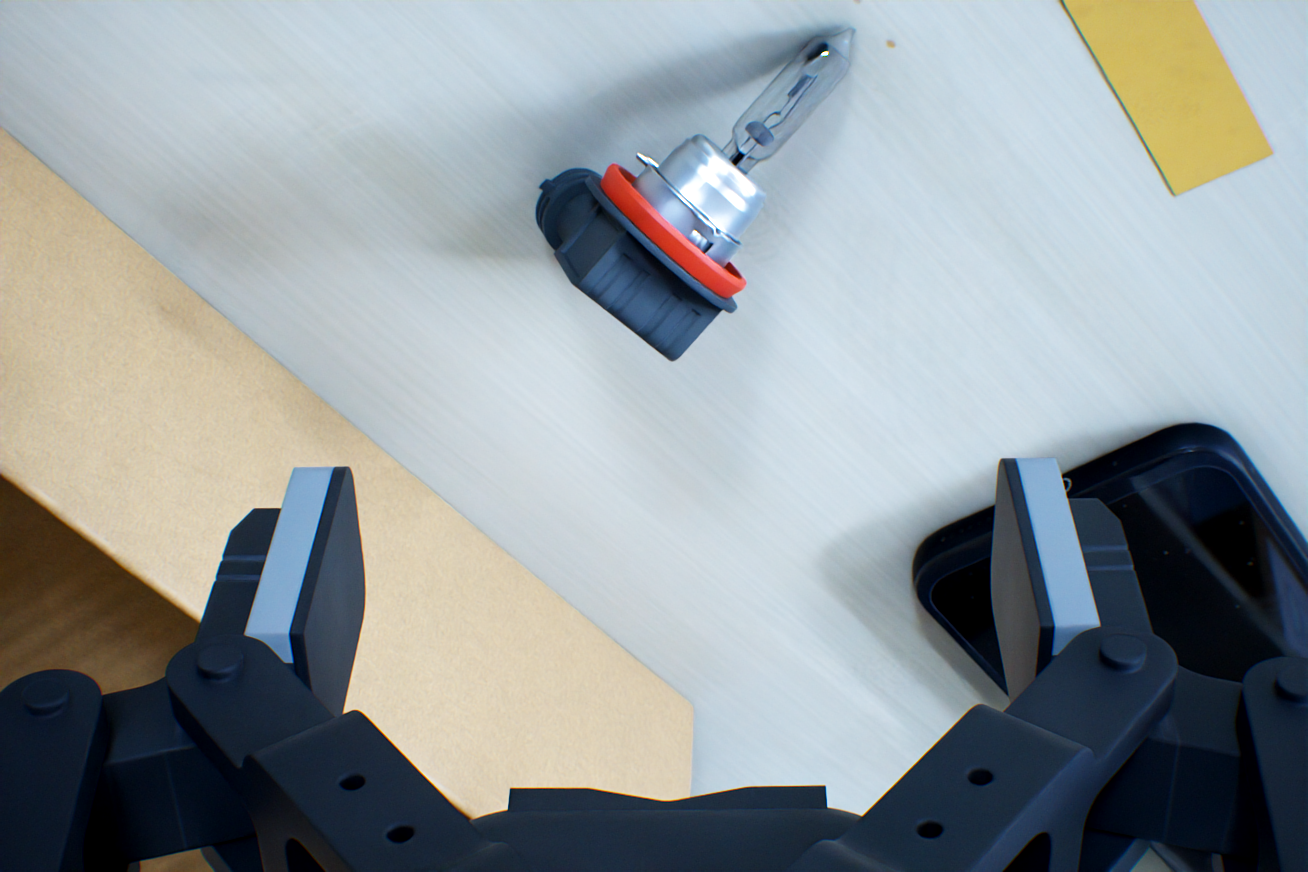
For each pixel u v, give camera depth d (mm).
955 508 412
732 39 337
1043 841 199
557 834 198
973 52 336
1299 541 405
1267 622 419
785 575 429
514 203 363
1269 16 326
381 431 405
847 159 353
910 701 457
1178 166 349
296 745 201
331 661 243
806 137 350
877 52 337
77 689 217
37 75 347
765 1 331
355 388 397
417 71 344
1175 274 366
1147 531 402
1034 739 198
